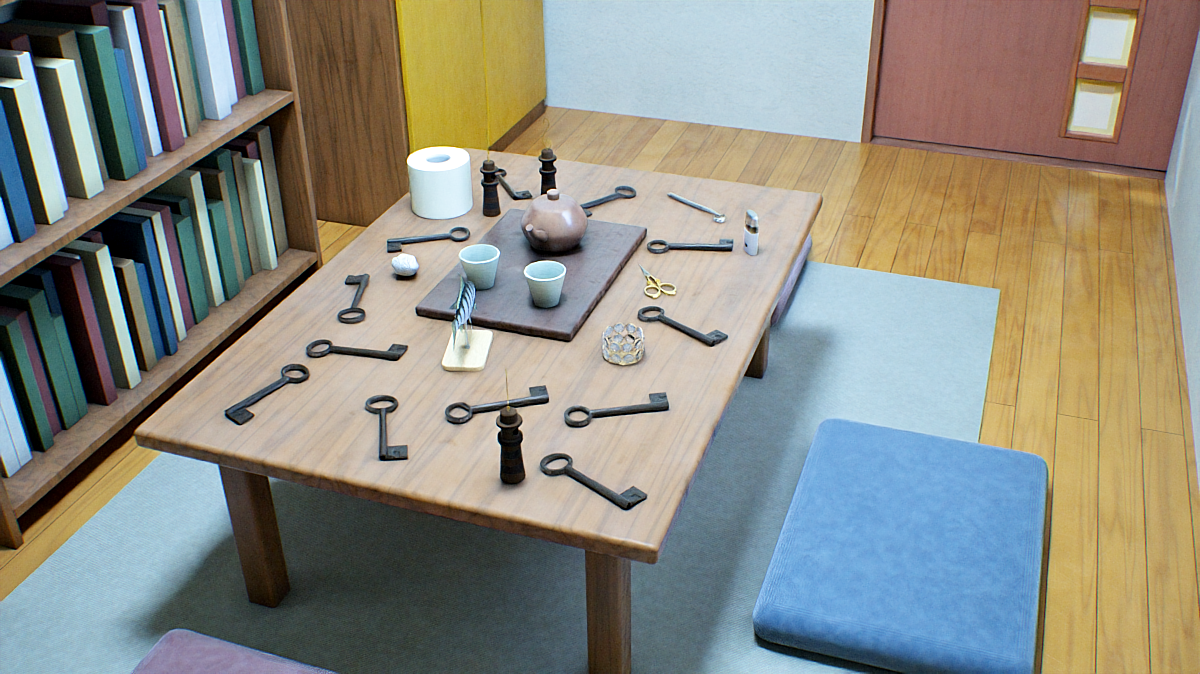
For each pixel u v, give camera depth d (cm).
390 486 152.7
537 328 182.5
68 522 203.5
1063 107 322.4
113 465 217.1
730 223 215.5
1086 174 321.4
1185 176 282.8
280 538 198.4
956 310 259.0
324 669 166.6
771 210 219.9
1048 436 221.0
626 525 145.7
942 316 256.9
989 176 320.7
